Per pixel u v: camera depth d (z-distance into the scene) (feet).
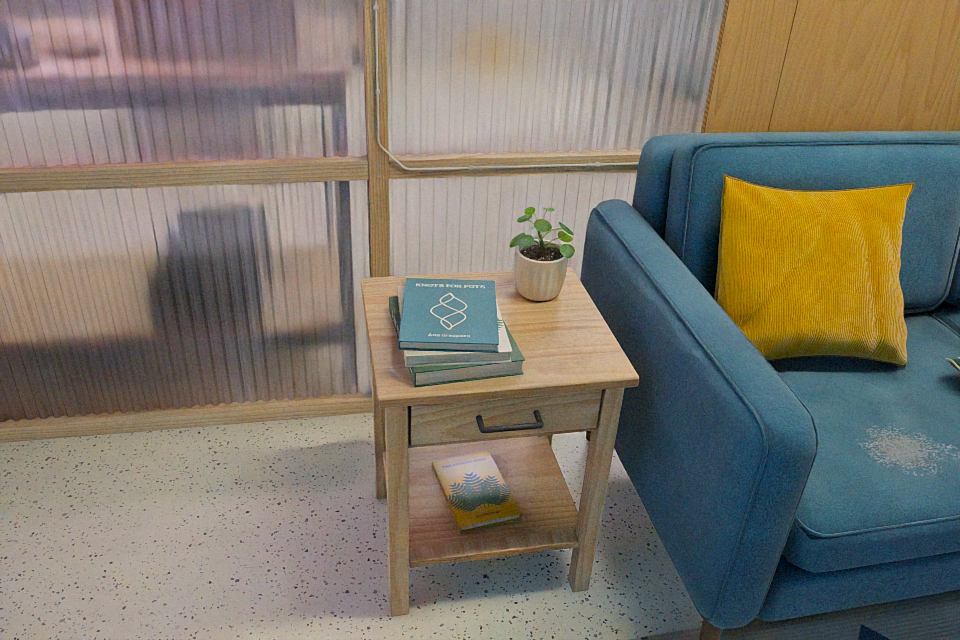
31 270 7.570
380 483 5.955
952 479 4.351
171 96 5.736
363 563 5.507
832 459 4.453
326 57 6.122
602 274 5.502
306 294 7.430
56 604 5.074
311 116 13.761
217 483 6.095
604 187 11.612
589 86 16.266
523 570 5.524
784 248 4.906
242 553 5.525
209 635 4.950
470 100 15.007
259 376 7.293
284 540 5.647
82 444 6.386
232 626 5.016
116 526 5.669
